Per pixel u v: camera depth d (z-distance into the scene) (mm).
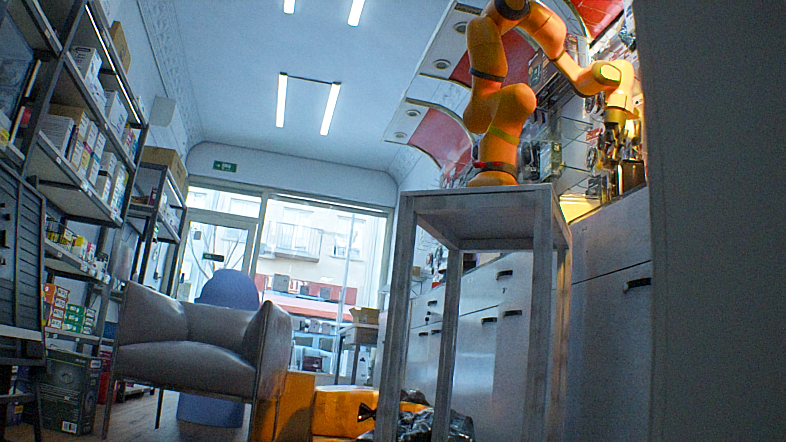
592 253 1526
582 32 2698
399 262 1362
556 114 2851
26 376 1994
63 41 1887
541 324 1159
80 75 2111
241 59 4828
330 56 4657
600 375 1370
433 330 2899
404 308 1322
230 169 6737
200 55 4810
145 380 2191
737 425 265
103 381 3235
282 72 4993
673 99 363
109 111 2657
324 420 2397
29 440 1700
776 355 256
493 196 1303
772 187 282
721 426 274
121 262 4017
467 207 1324
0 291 1372
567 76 1804
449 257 1740
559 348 1512
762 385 259
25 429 1864
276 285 6326
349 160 6917
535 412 1105
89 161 2505
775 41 293
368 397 2459
